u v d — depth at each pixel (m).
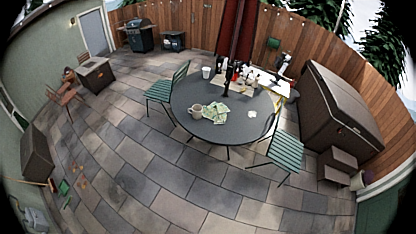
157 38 3.815
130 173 1.279
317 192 1.154
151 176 1.297
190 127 0.923
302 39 2.076
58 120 1.590
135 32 2.844
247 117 1.021
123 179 1.215
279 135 1.238
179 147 1.575
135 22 2.686
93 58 2.169
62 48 1.810
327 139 1.288
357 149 1.016
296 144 1.169
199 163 1.458
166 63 3.013
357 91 1.586
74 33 1.967
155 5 2.814
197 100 1.112
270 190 1.251
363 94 1.406
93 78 1.906
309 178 1.309
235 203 1.166
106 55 3.697
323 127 1.214
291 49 2.408
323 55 2.008
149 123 1.780
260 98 1.198
